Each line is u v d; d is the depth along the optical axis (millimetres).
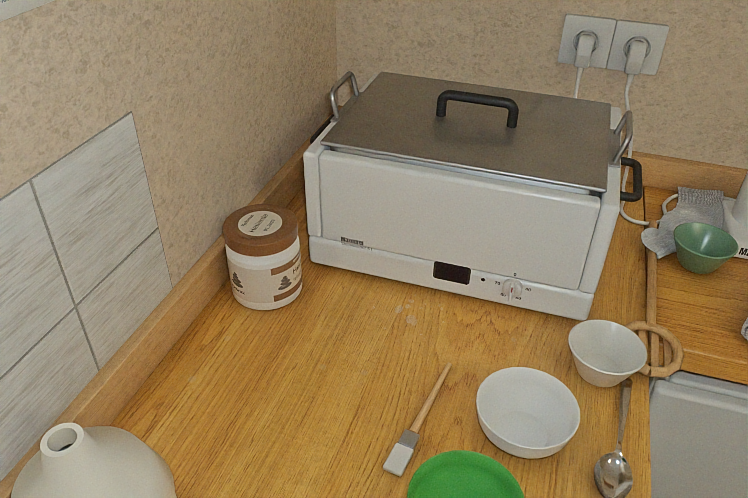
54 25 537
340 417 713
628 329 767
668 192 1115
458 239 818
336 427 701
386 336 817
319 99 1163
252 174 961
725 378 810
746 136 1048
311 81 1109
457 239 819
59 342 620
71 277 619
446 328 831
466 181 767
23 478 498
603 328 780
